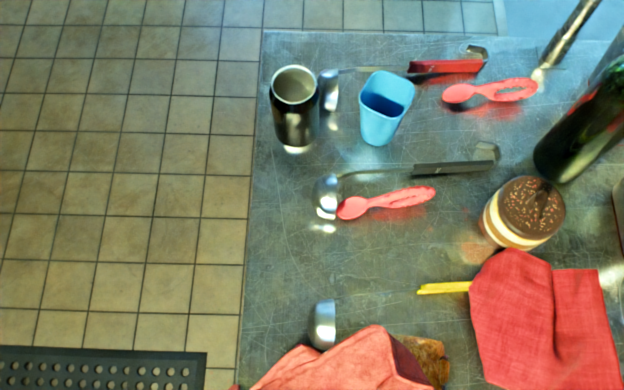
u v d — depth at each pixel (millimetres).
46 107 1748
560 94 739
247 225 1596
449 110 727
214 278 1534
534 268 628
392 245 653
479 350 601
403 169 666
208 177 1656
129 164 1670
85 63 1815
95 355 1440
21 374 1417
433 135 712
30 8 1907
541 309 606
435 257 648
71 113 1739
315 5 1917
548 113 727
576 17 664
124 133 1712
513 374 579
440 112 726
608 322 615
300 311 622
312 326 565
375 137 674
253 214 667
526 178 607
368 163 696
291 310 622
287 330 613
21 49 1837
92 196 1628
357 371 555
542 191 572
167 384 1424
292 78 647
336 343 608
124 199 1625
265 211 669
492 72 752
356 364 557
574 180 689
